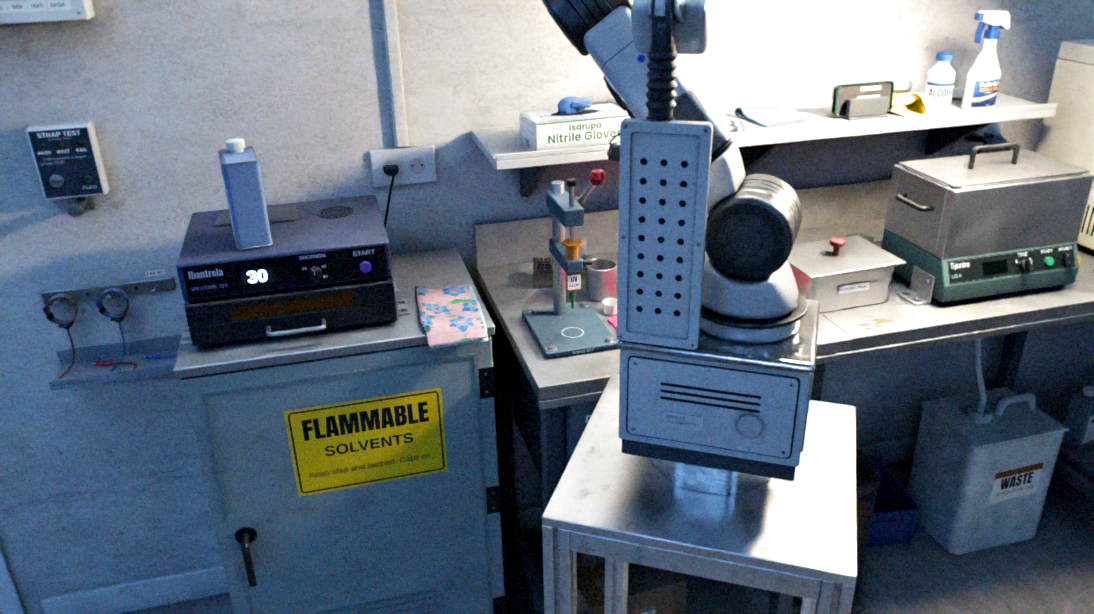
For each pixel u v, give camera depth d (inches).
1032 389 111.03
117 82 68.83
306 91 72.85
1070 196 71.86
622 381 47.18
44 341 75.77
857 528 83.19
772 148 78.68
